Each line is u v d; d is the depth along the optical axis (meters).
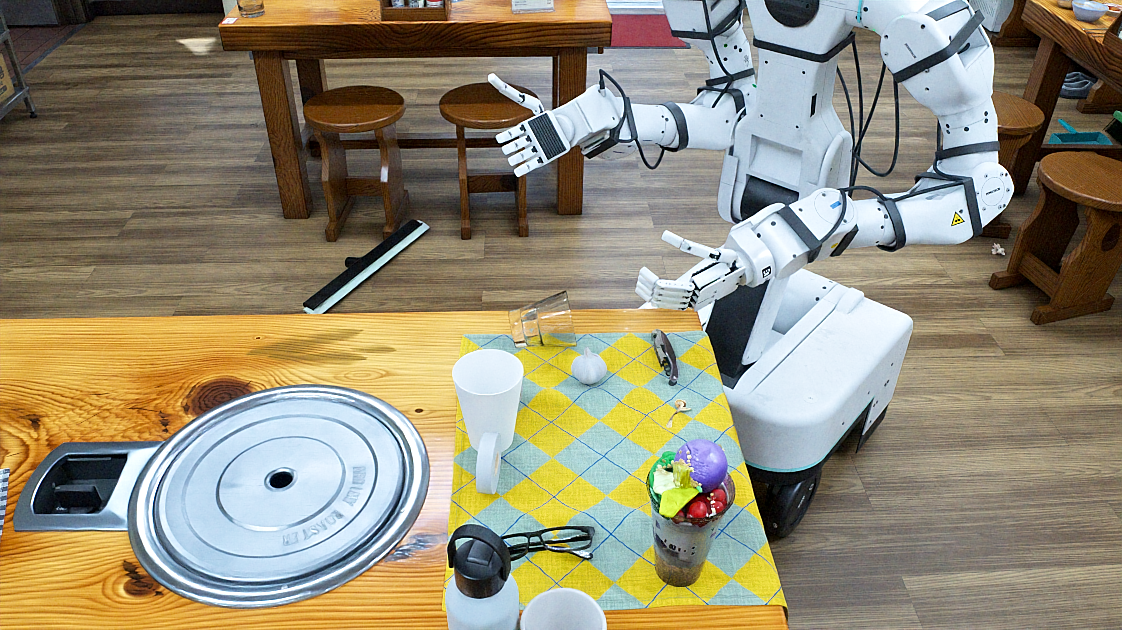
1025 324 2.588
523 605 0.951
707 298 1.309
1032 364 2.433
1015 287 2.750
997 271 2.825
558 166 2.966
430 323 1.368
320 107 2.751
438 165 3.389
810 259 1.329
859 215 1.346
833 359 1.844
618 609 0.948
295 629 0.922
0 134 3.619
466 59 4.345
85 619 0.924
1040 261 2.629
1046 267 2.602
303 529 1.029
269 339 1.330
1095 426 2.226
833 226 1.303
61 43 4.557
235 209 3.097
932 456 2.137
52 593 0.950
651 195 3.210
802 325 1.944
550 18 2.617
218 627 0.922
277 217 3.053
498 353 1.125
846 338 1.904
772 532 1.883
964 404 2.294
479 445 1.046
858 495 2.032
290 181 2.952
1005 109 2.823
